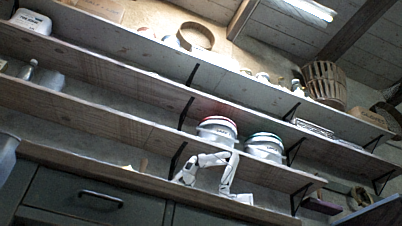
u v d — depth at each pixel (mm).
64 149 1550
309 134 1970
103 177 874
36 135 1537
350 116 2254
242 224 975
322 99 2629
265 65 2649
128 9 2385
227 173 1175
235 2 2591
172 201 932
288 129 1955
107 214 838
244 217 978
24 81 1414
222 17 2710
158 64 2063
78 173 872
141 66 2085
